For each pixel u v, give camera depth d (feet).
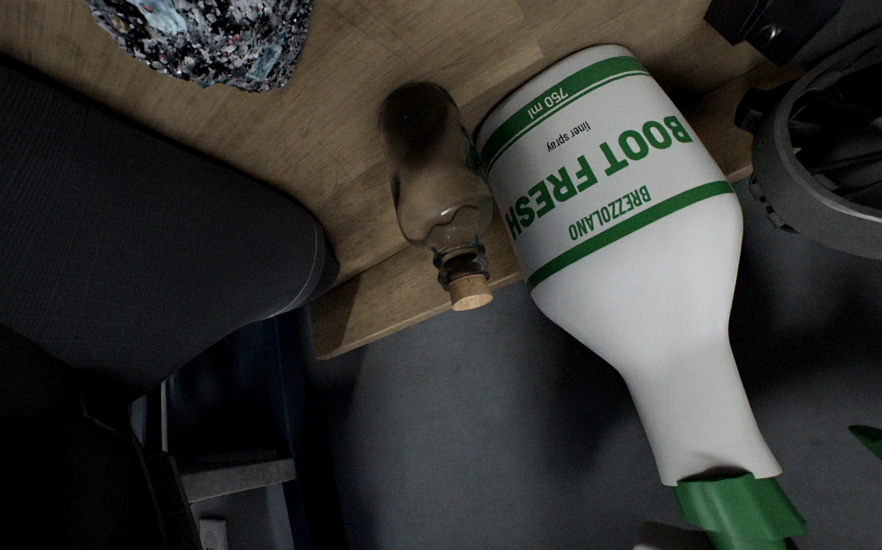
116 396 0.298
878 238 0.280
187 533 0.296
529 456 0.766
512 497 0.762
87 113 0.323
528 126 0.497
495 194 0.566
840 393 0.489
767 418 0.526
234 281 0.456
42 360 0.245
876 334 0.485
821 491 0.483
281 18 0.284
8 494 0.210
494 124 0.549
